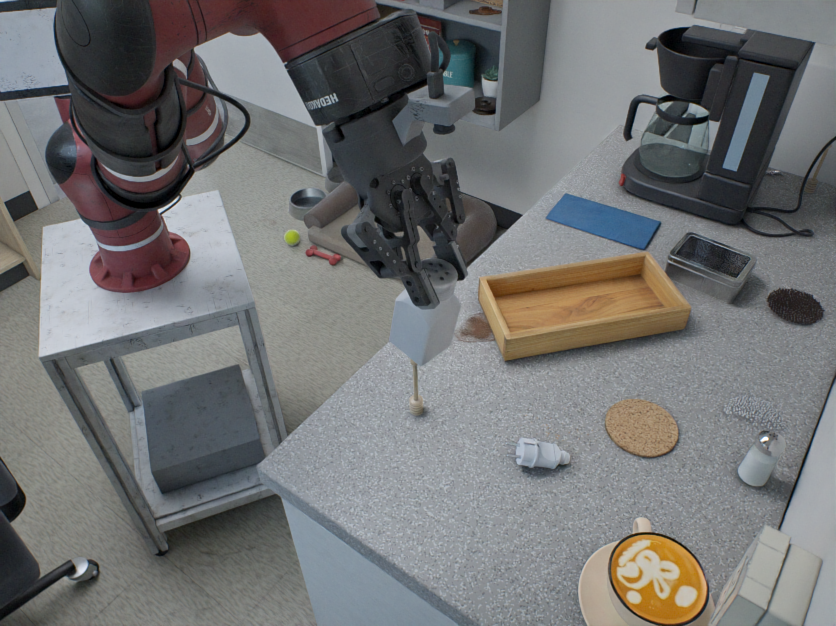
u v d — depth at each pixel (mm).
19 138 2827
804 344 1067
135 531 1840
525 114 2477
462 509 860
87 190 1220
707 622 737
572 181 1433
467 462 913
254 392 2006
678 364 1039
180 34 445
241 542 1811
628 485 883
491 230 2673
